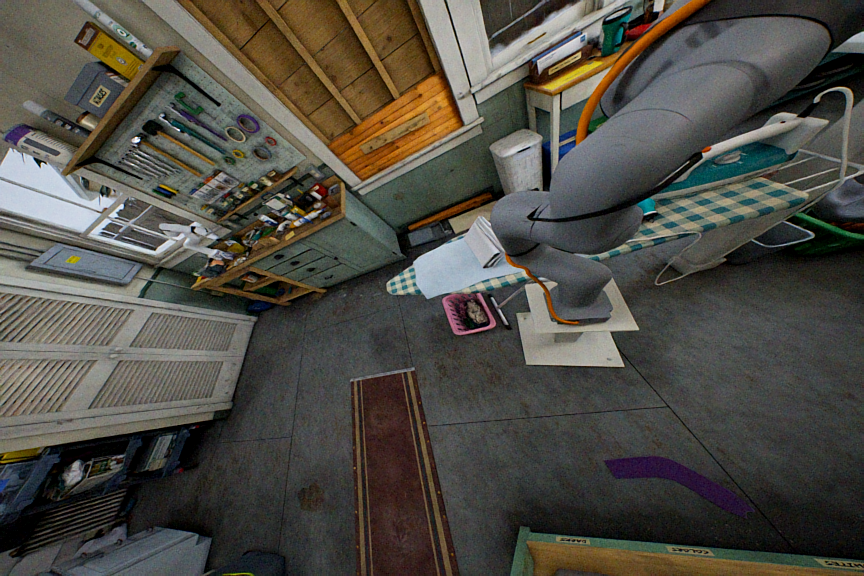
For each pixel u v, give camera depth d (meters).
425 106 1.399
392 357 1.733
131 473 2.099
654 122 0.146
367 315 2.092
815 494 0.734
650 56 0.165
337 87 1.289
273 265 1.969
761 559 0.682
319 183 1.784
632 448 0.959
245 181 1.671
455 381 1.430
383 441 1.433
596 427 1.040
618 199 0.170
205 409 2.111
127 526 2.075
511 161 1.546
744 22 0.142
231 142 1.418
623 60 0.167
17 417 1.404
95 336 1.828
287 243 1.671
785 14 0.138
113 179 1.540
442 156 1.724
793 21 0.137
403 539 1.140
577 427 1.069
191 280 2.654
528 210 0.264
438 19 1.061
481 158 1.787
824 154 0.559
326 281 2.370
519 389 1.253
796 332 0.922
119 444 1.810
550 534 0.911
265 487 1.645
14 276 1.656
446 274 0.824
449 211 2.196
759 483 0.788
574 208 0.193
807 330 0.913
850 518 0.692
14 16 0.904
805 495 0.741
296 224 1.634
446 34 1.110
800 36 0.137
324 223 1.534
